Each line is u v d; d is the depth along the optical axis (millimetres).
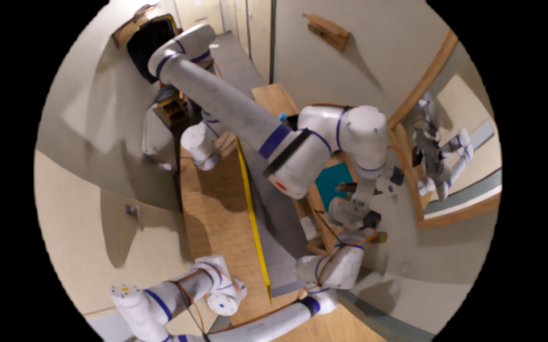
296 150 331
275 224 1600
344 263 340
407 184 511
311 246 1367
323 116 359
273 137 330
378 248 806
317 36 666
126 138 845
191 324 498
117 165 697
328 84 859
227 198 1042
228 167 1102
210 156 1002
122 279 287
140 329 86
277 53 1316
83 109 284
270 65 1611
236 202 1035
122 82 703
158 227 795
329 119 347
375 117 268
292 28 828
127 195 753
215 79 334
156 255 642
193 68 328
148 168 1146
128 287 179
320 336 1097
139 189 929
